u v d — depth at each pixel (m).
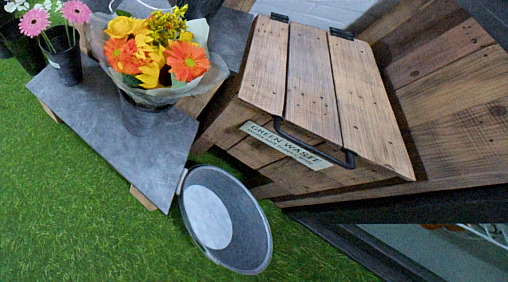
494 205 0.309
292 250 0.640
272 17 0.703
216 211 0.721
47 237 0.718
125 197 0.787
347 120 0.427
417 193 0.393
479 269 0.499
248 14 0.622
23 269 0.661
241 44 0.529
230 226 0.689
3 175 0.880
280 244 0.659
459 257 0.516
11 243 0.717
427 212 0.380
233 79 0.624
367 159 0.375
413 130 0.419
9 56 1.417
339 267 0.613
